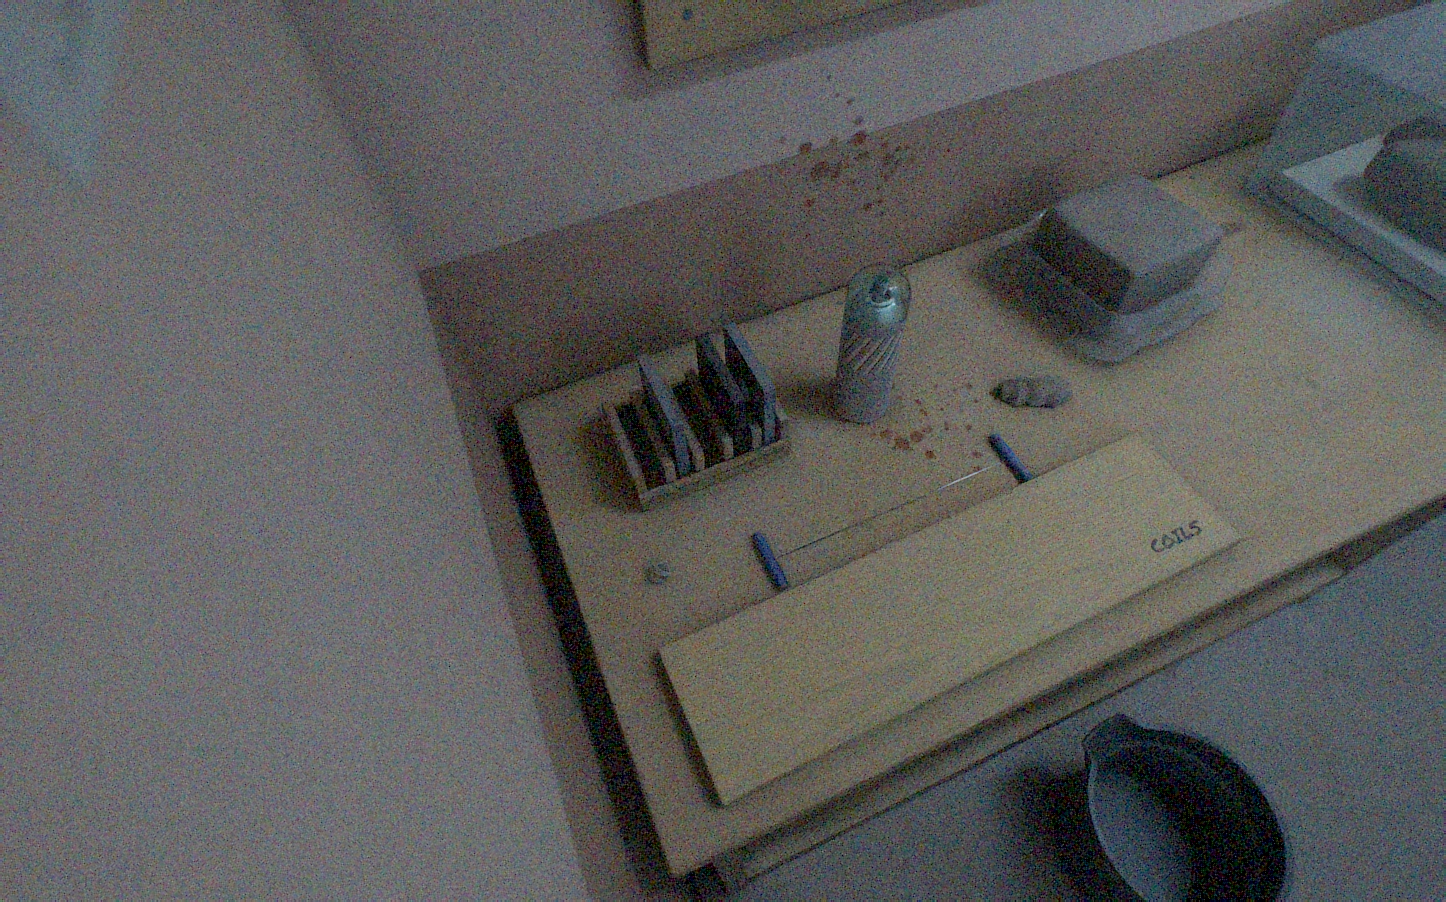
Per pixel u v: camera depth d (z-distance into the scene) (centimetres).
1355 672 152.9
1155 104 97.4
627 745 65.9
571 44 61.5
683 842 61.0
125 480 13.4
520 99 63.2
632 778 97.7
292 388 24.0
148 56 22.5
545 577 84.6
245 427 19.3
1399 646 155.6
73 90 16.9
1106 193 89.4
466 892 22.4
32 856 8.9
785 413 79.0
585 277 80.6
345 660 20.0
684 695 66.3
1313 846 135.3
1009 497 76.5
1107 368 88.3
